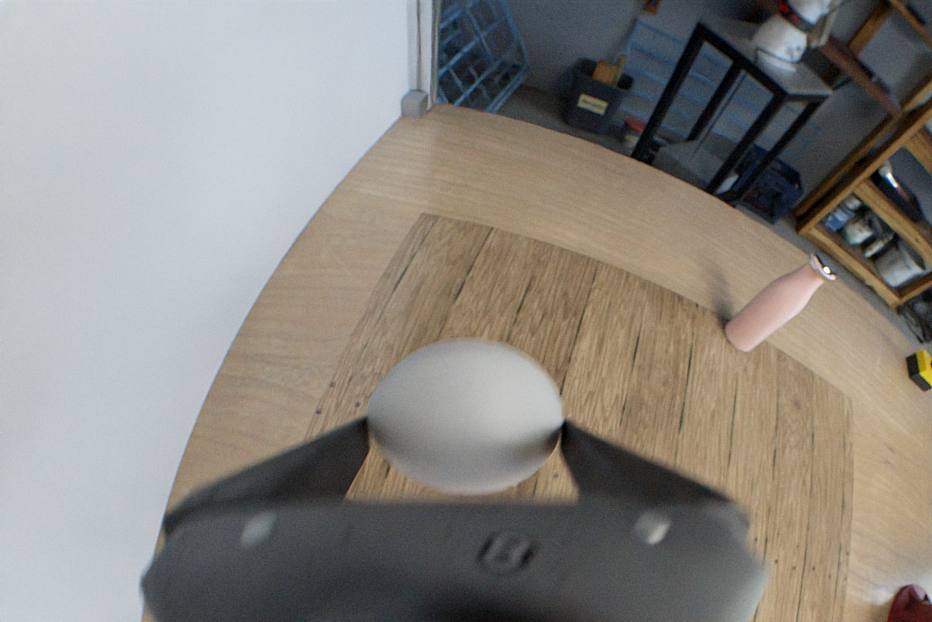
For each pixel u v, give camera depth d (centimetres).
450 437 13.0
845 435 59.7
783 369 55.8
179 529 5.9
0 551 13.7
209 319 28.7
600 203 47.2
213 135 15.4
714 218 53.3
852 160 110.8
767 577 7.5
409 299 40.4
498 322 43.6
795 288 38.8
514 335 44.2
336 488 11.4
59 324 12.9
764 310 44.2
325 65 19.4
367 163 36.8
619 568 6.1
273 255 33.1
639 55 92.5
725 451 52.2
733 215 54.7
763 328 47.0
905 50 57.3
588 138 124.6
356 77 24.1
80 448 19.0
